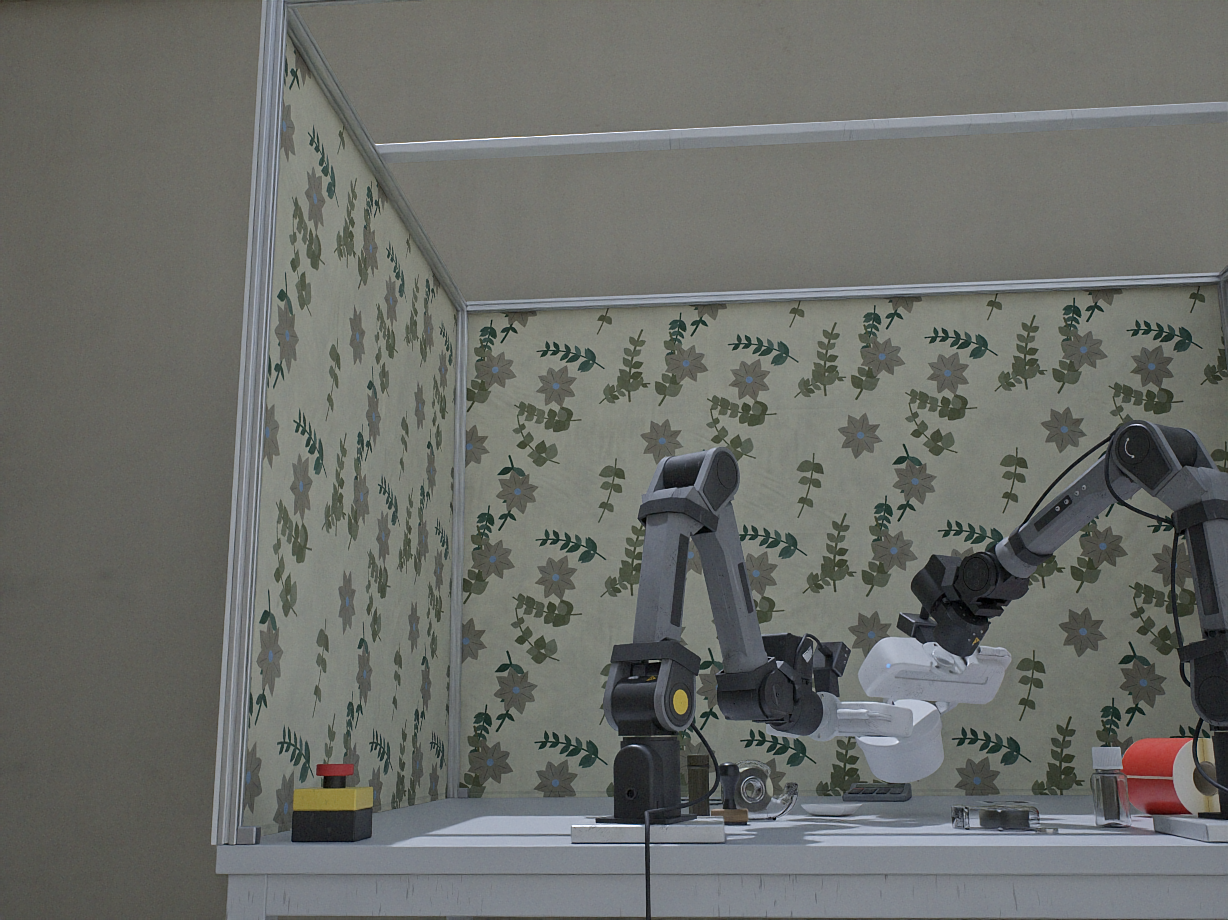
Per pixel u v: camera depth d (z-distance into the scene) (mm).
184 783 2498
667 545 1387
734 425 2464
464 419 2500
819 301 2505
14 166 2857
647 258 2642
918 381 2451
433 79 2792
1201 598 1319
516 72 2773
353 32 2840
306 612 1565
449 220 2710
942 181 2610
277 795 1445
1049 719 2287
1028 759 2275
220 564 2592
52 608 2610
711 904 1221
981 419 2423
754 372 2485
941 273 2566
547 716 2370
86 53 2904
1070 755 2270
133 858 2475
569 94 2747
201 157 2810
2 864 2500
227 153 2805
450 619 2409
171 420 2676
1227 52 2606
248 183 2783
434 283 2349
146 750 2521
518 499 2470
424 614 2196
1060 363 2433
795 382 2473
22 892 2484
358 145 1844
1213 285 2440
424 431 2234
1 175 2855
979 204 2590
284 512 1495
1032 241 2560
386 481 1965
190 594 2584
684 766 2327
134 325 2735
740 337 2504
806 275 2596
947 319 2473
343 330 1757
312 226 1631
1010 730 2289
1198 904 1182
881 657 1635
